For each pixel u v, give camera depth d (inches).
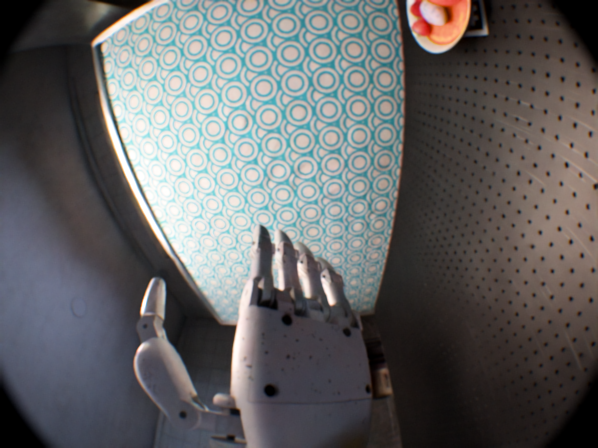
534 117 5.22
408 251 25.18
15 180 19.84
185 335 93.52
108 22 20.74
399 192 26.28
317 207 28.12
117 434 29.67
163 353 2.98
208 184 25.76
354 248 32.66
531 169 6.40
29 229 25.73
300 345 3.47
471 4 4.57
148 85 17.52
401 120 21.08
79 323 38.57
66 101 34.24
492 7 3.89
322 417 2.51
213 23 14.41
